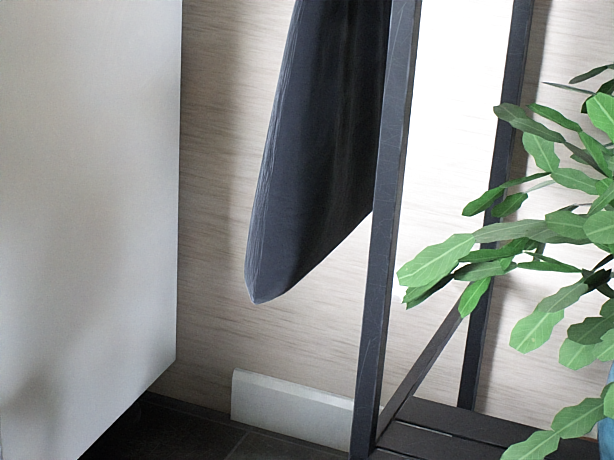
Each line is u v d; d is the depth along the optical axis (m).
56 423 1.656
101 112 1.576
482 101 1.611
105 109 1.584
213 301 1.901
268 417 1.935
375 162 1.282
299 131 1.115
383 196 1.178
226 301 1.892
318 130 1.131
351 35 1.149
